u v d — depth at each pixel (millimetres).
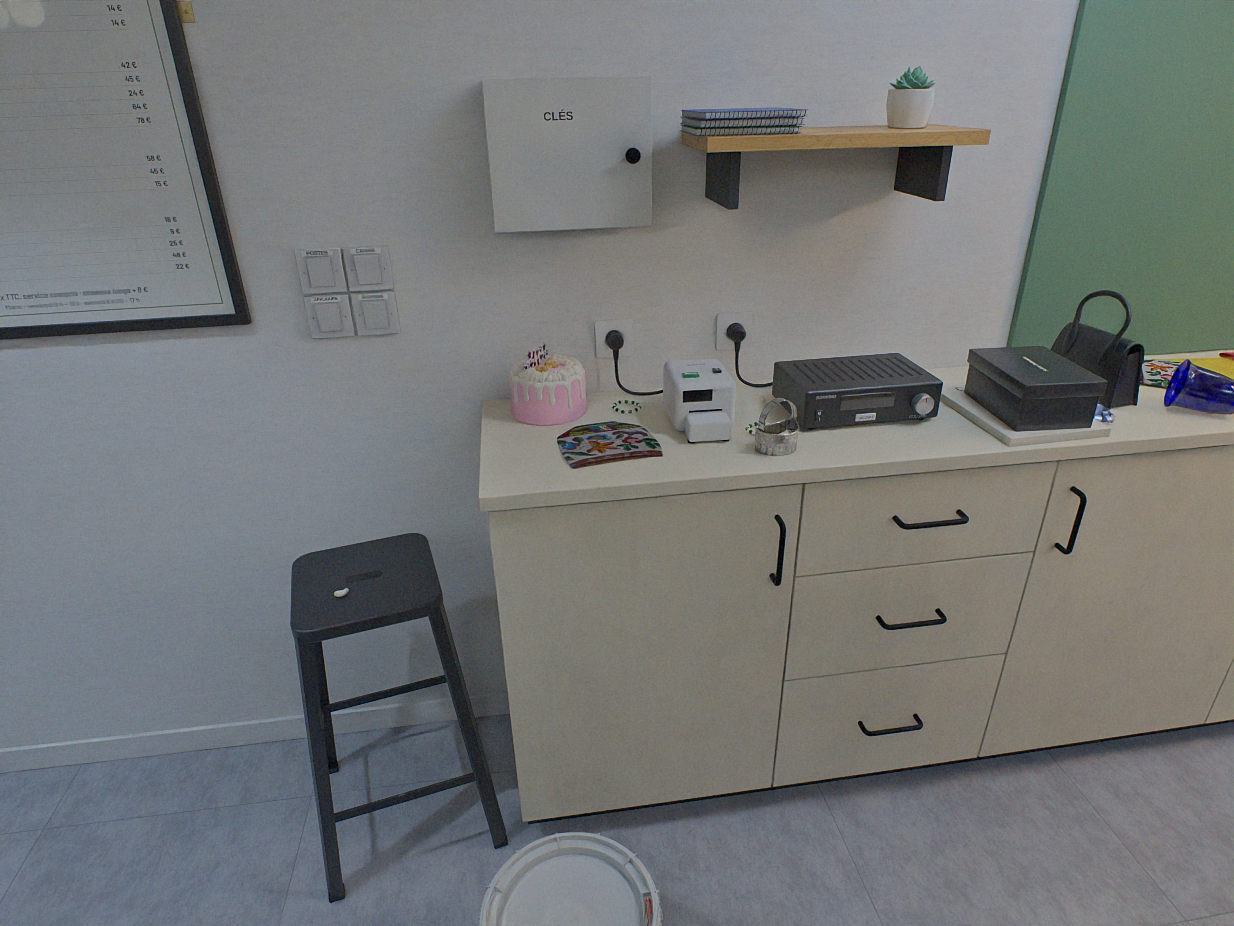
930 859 1625
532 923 1278
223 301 1458
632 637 1447
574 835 1393
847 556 1437
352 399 1592
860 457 1357
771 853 1646
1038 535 1490
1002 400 1434
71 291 1409
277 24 1282
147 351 1487
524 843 1680
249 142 1354
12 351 1450
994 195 1601
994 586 1528
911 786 1794
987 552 1485
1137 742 1896
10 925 1525
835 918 1515
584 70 1383
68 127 1293
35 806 1783
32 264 1379
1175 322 1782
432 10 1306
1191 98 1549
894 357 1578
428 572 1495
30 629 1719
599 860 1379
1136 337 1785
